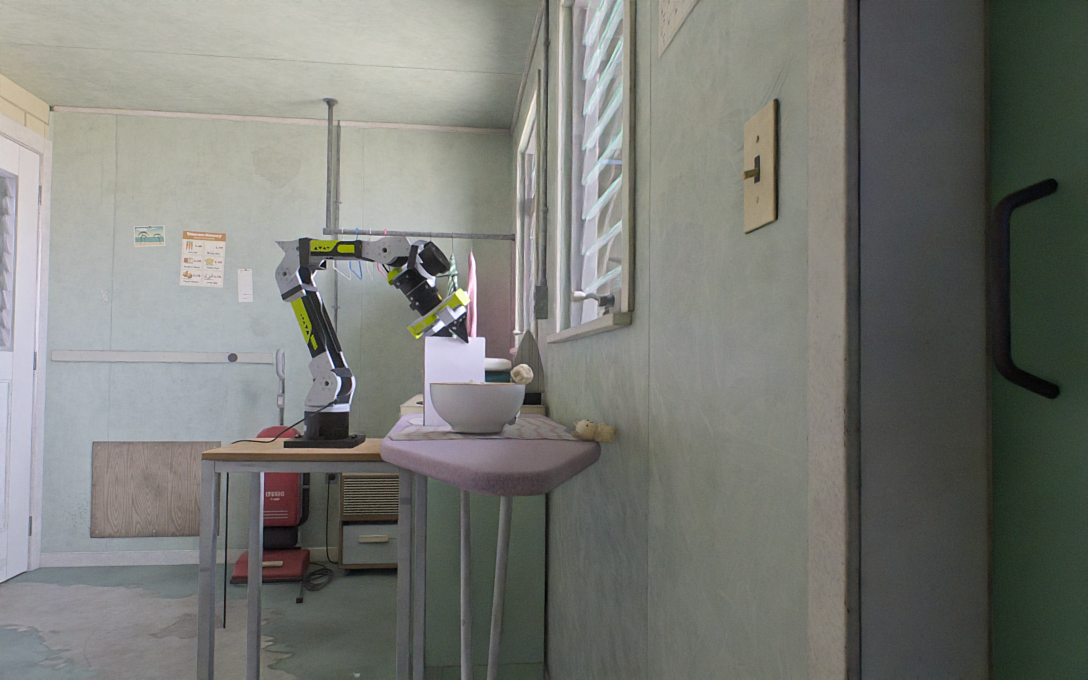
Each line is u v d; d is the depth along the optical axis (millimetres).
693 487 889
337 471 1412
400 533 1414
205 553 1393
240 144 3701
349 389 1562
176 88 3346
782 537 647
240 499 3652
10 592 3132
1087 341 455
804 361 611
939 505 530
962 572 531
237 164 3696
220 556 3621
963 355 536
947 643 528
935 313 534
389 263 1495
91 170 3608
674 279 978
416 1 2531
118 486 3575
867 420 525
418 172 3808
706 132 860
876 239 530
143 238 3629
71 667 2362
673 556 965
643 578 1115
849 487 522
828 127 553
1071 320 467
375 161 3782
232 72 3157
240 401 3665
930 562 528
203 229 3666
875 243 530
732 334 770
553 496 2130
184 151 3666
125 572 3453
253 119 3695
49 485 3543
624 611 1235
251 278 3688
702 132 874
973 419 535
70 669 2346
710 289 839
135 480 3586
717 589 804
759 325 702
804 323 612
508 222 3860
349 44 2872
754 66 723
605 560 1394
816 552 562
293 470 1407
